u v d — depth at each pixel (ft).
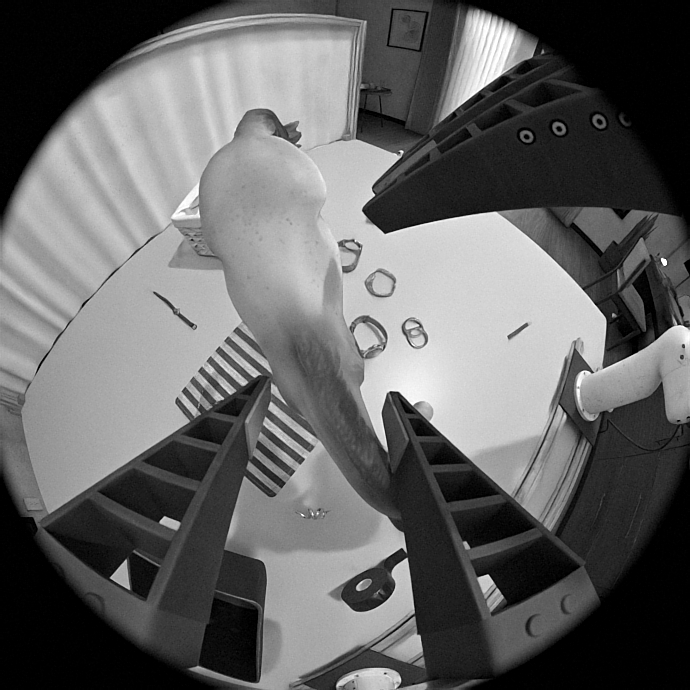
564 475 1.140
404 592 0.917
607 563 1.100
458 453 0.198
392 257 1.773
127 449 1.125
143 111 0.859
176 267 1.675
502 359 1.500
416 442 0.212
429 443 0.216
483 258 1.858
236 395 0.242
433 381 1.421
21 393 1.034
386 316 1.572
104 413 1.189
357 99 2.088
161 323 1.480
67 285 1.259
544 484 1.158
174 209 1.845
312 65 1.439
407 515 0.182
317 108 2.024
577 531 2.152
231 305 1.554
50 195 0.670
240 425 0.198
